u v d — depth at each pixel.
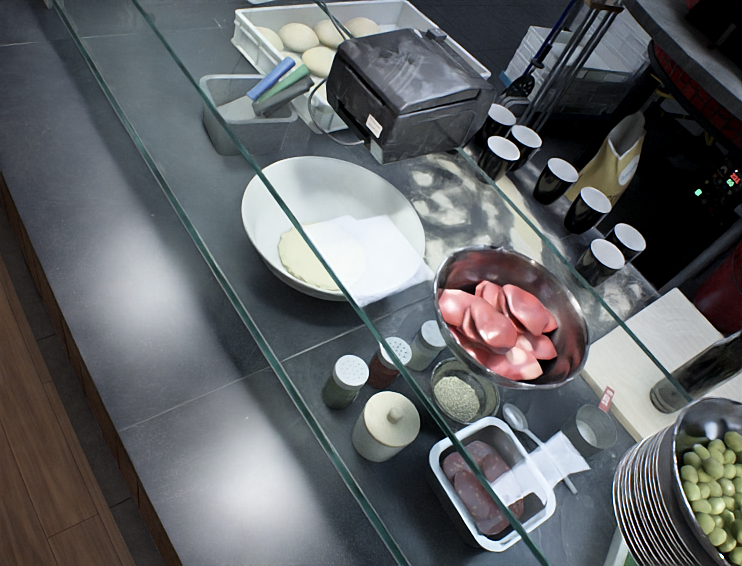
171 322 0.888
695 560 0.490
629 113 3.067
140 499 1.313
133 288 0.903
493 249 0.682
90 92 1.146
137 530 1.496
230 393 0.848
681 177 3.127
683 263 2.824
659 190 2.946
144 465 0.746
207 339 0.891
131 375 0.815
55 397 1.637
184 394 0.824
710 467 0.520
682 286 2.528
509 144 1.351
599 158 2.352
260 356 0.902
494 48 4.066
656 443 0.564
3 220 1.938
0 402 1.576
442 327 0.598
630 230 1.298
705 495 0.518
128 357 0.830
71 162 1.018
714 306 2.363
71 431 1.595
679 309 1.297
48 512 1.450
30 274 1.849
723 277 2.314
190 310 0.912
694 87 2.404
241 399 0.848
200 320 0.907
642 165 3.053
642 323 1.222
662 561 0.519
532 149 1.375
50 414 1.604
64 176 0.994
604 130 3.202
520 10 4.728
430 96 0.738
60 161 1.012
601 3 2.588
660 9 2.303
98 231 0.947
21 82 1.102
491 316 0.622
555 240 1.335
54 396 1.638
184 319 0.899
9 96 1.069
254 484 0.777
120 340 0.842
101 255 0.921
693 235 2.788
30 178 0.968
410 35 0.812
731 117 2.288
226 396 0.843
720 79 1.991
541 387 0.571
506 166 1.316
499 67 3.896
